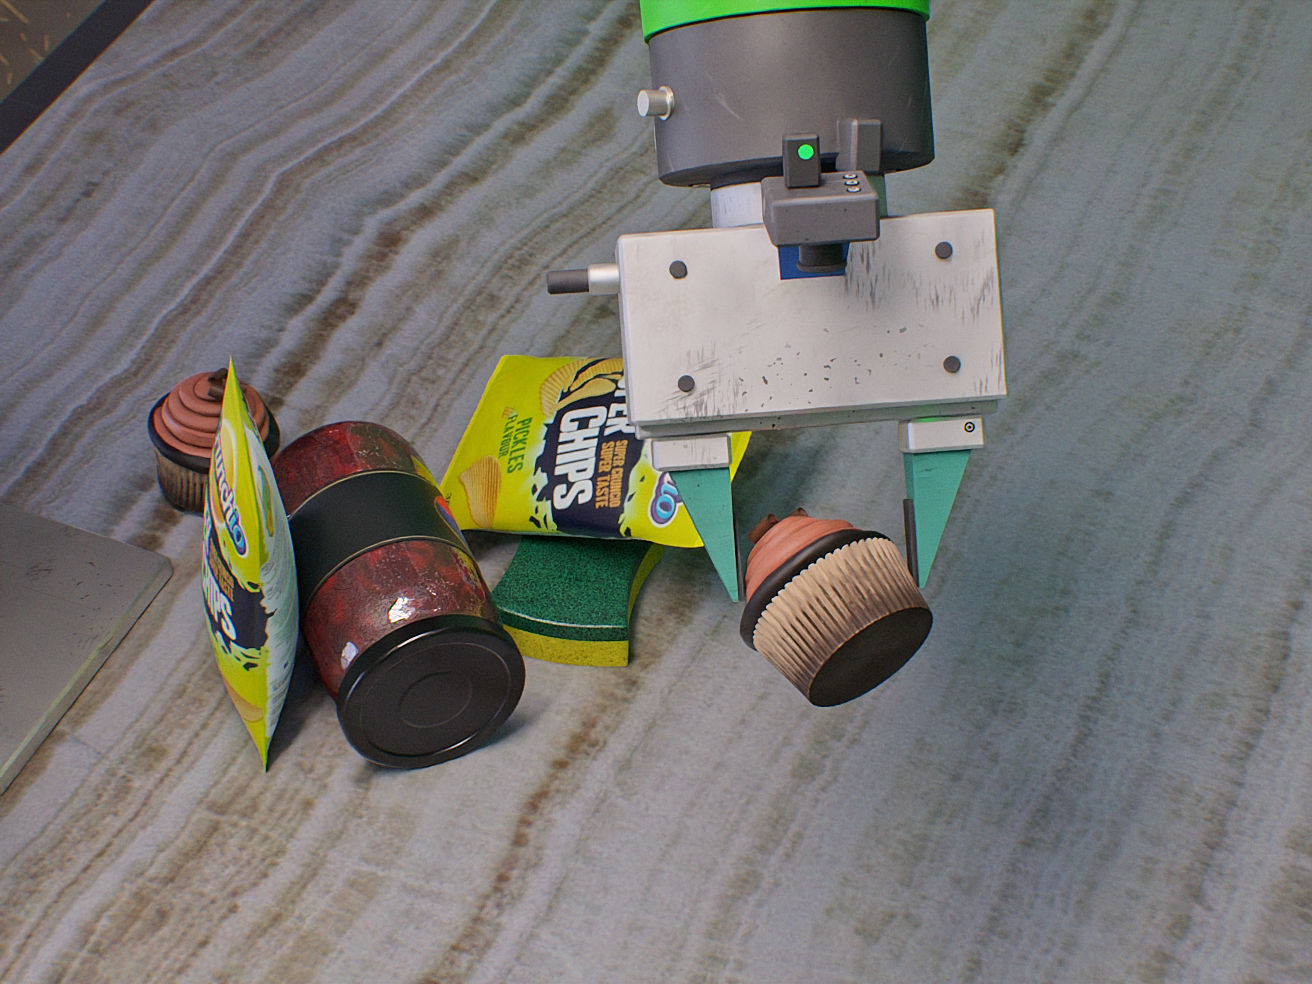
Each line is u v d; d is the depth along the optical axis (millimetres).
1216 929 1186
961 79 1642
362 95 1622
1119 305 1491
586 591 1290
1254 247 1529
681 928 1183
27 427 1408
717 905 1192
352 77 1635
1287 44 1673
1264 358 1460
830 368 966
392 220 1536
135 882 1197
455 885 1198
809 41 943
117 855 1208
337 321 1472
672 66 966
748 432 1277
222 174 1564
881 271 966
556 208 1546
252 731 1229
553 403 1315
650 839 1218
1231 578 1341
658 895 1196
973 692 1284
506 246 1520
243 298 1485
